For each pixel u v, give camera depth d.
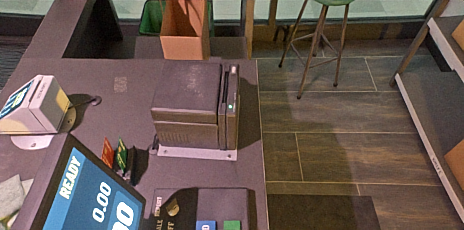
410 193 1.658
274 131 1.877
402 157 1.778
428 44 2.279
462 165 1.537
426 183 1.691
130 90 0.849
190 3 1.190
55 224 0.362
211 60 0.733
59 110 0.749
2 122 0.711
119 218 0.475
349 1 1.555
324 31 2.283
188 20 1.247
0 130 0.734
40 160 0.728
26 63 0.906
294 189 1.664
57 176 0.373
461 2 2.030
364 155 1.784
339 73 2.152
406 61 1.914
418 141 1.838
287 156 1.778
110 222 0.454
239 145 0.746
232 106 0.640
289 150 1.801
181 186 0.687
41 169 0.376
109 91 0.847
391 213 1.597
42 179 0.366
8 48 2.291
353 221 1.568
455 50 1.538
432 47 2.238
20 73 0.884
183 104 0.643
